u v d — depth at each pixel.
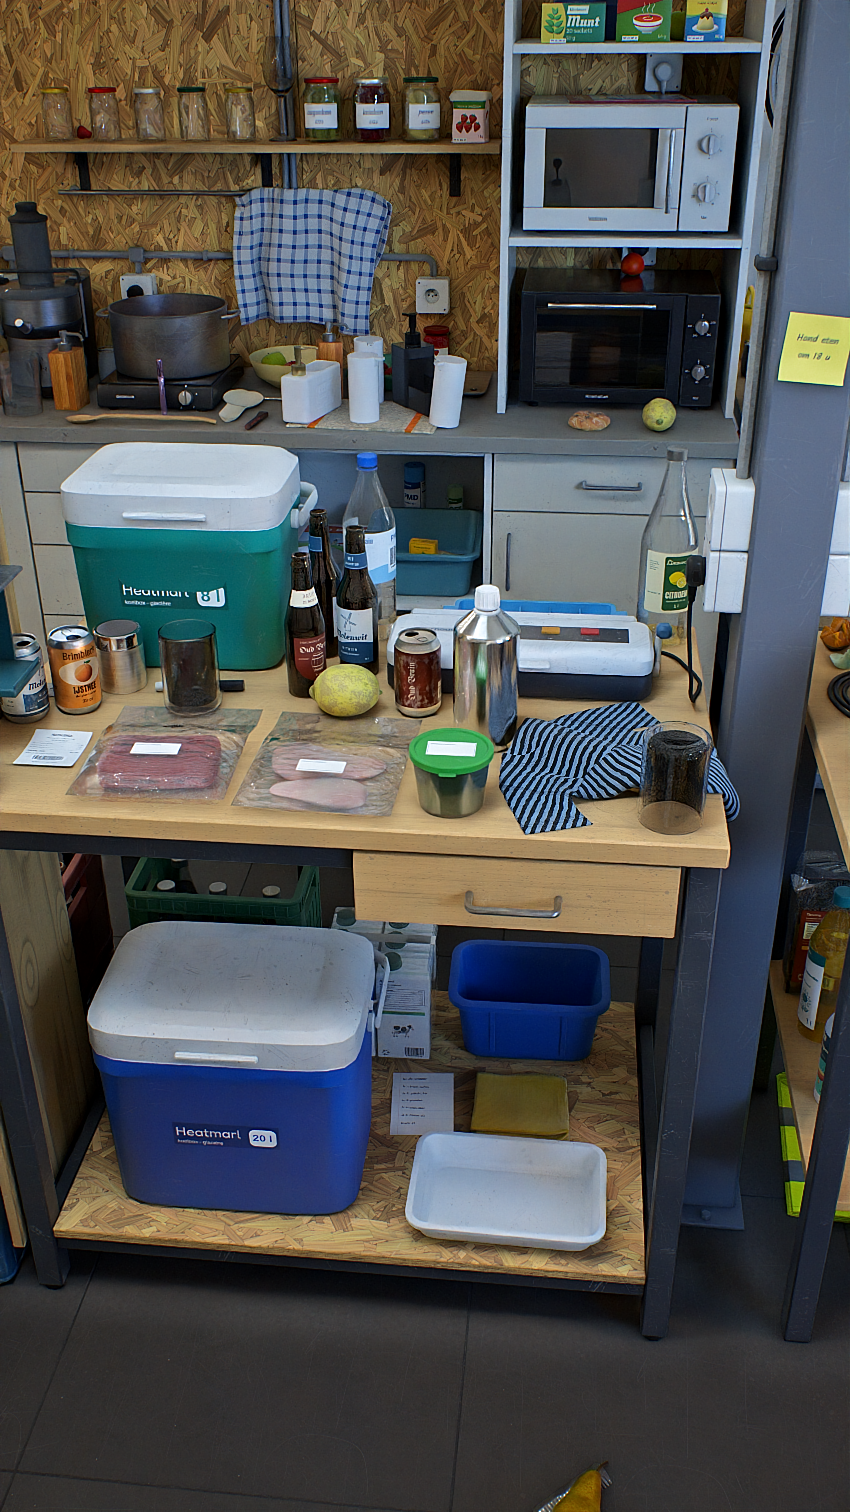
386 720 1.904
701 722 1.892
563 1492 1.856
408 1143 2.236
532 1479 1.876
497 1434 1.935
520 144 3.379
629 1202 2.123
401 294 3.584
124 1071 1.976
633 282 3.275
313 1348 2.060
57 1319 2.109
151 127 3.450
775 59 4.870
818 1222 1.935
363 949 2.093
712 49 2.870
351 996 1.991
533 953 2.470
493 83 3.319
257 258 3.536
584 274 3.372
